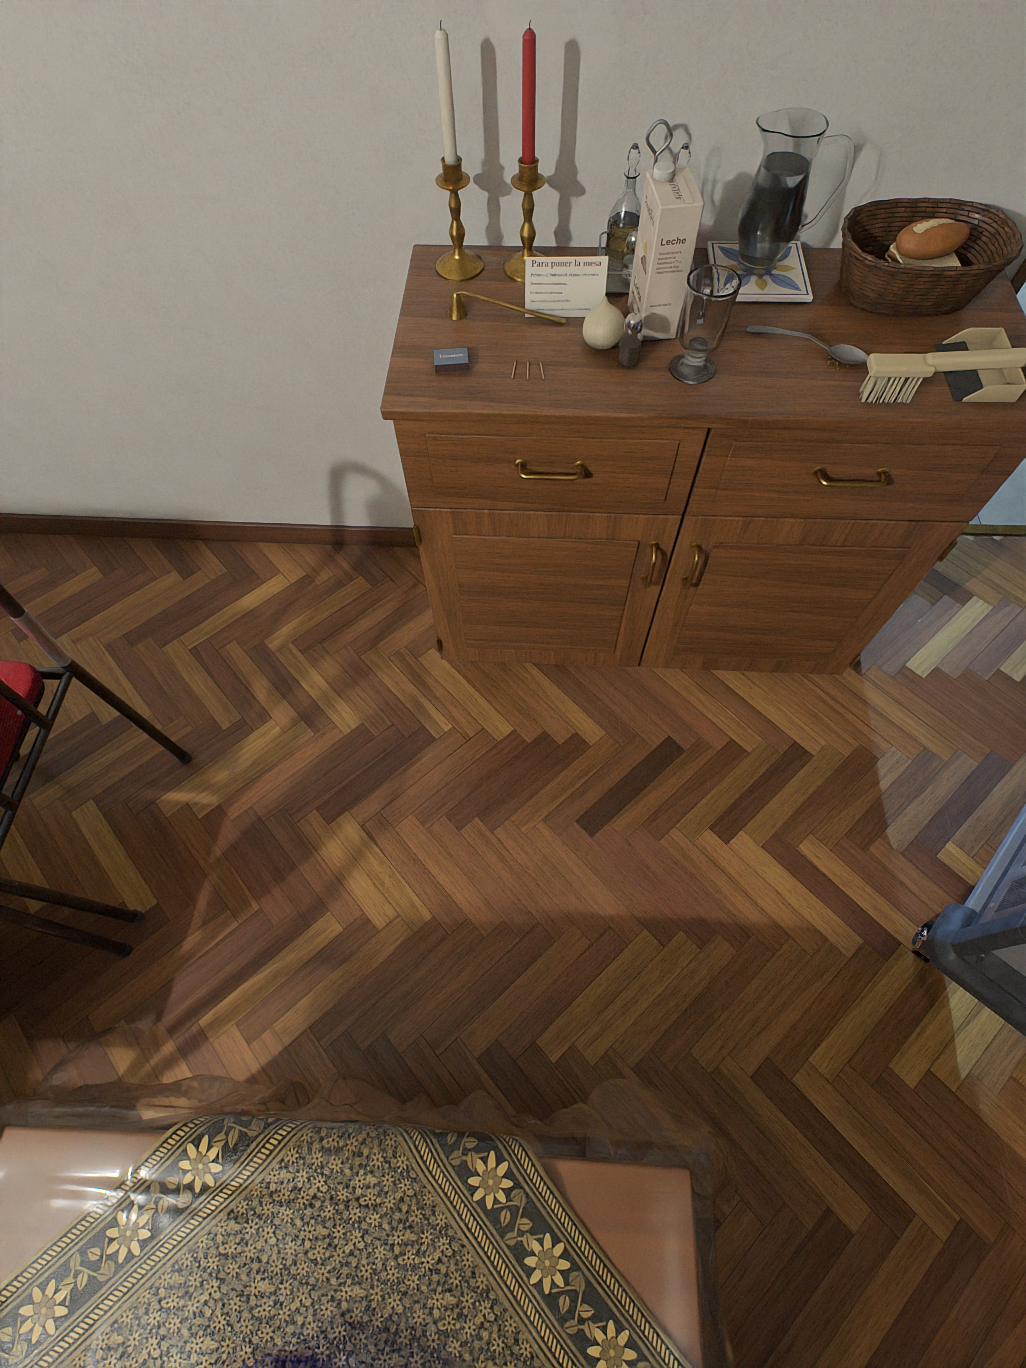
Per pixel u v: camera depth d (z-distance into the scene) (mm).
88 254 1327
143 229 1280
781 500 1186
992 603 1881
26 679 1259
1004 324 1111
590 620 1536
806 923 1496
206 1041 1409
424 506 1251
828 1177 1286
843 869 1550
